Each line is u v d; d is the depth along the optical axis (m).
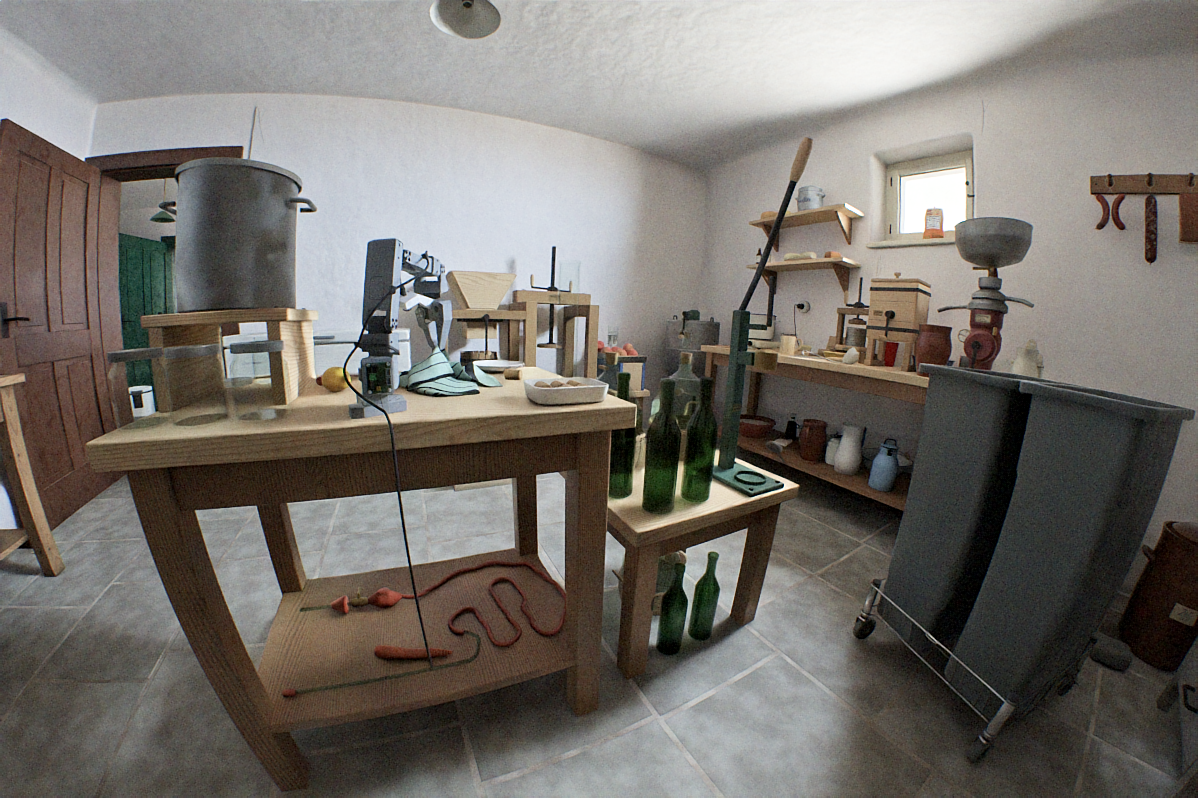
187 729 0.512
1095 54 0.729
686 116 2.258
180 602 0.375
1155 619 0.593
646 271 3.116
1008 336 1.411
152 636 0.704
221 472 0.402
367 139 1.961
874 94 1.640
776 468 2.570
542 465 0.636
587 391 0.626
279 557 0.785
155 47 0.898
